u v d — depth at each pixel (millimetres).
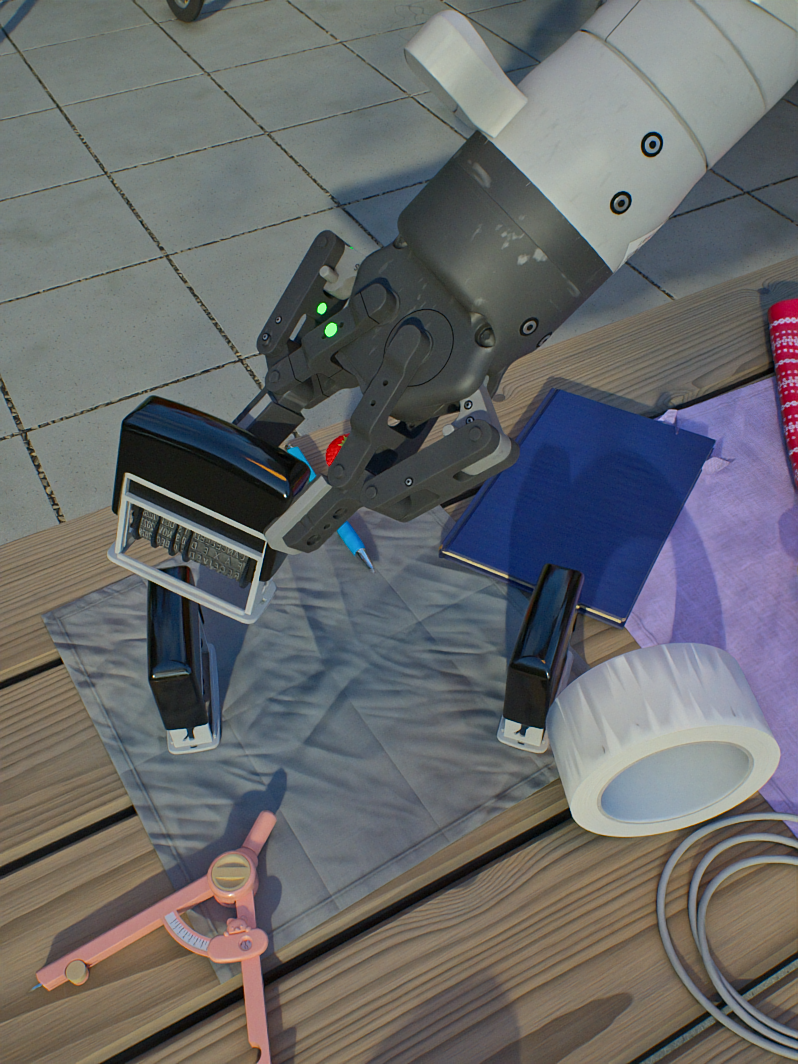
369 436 385
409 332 380
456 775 563
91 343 2111
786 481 719
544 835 541
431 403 383
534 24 3252
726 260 2294
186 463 406
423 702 596
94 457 1871
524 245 353
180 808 551
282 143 2713
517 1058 464
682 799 532
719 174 2569
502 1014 477
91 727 588
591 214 350
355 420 388
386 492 379
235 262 2315
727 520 694
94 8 3396
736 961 493
